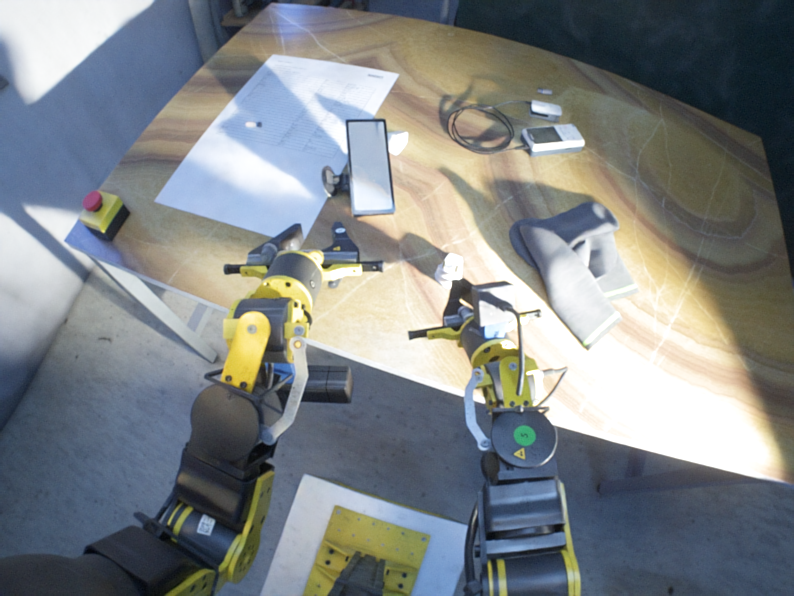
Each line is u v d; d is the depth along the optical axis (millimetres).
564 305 635
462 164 767
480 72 896
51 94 1092
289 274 393
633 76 980
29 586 161
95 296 1502
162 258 674
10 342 1208
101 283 1528
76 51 1116
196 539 325
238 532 342
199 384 1370
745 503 1186
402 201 727
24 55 987
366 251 683
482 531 351
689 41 822
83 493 1173
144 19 1316
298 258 418
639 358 612
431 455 1294
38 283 1277
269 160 766
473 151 775
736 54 798
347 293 651
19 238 1148
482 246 691
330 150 777
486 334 481
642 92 908
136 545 238
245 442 318
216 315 1481
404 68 894
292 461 1275
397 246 688
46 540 1098
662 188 765
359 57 913
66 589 165
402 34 962
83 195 1382
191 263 670
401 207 721
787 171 982
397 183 744
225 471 320
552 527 338
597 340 615
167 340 1434
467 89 865
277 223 704
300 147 780
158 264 669
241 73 893
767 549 1121
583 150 797
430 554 762
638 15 828
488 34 1054
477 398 599
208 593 284
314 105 834
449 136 798
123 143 1498
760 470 526
